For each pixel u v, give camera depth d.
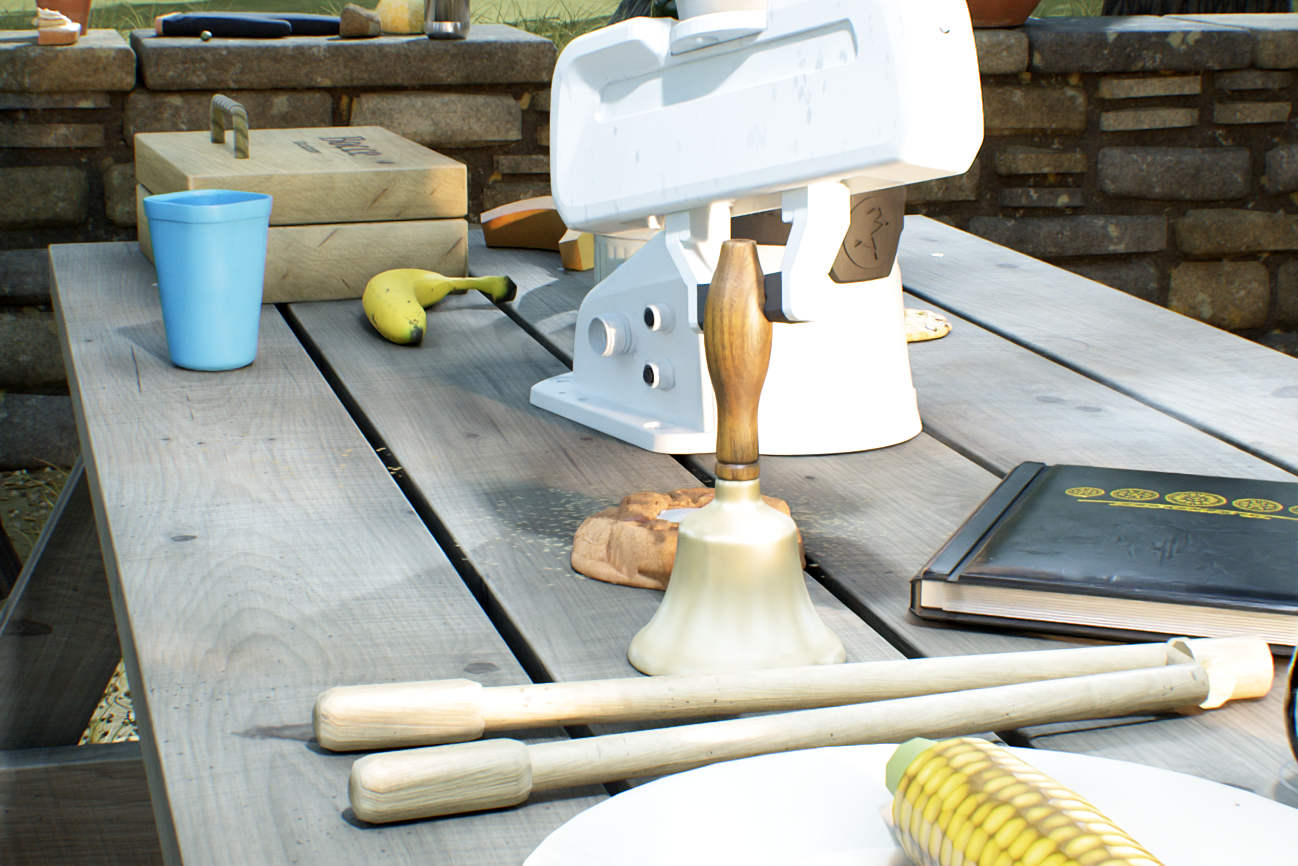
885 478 1.258
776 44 0.934
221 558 1.111
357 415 1.434
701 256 0.980
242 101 4.352
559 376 1.453
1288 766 0.863
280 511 1.191
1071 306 1.737
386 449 1.334
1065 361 1.558
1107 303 1.749
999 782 0.711
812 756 0.808
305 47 4.349
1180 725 0.903
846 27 0.907
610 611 1.036
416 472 1.267
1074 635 0.996
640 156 0.985
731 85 0.951
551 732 0.894
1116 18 5.096
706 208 0.979
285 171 1.720
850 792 0.797
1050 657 0.922
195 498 1.214
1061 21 4.996
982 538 1.067
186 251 1.483
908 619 1.027
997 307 1.732
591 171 1.007
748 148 0.938
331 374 1.534
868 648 0.989
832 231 0.934
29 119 4.306
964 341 1.611
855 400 1.311
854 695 0.905
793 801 0.790
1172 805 0.780
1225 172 4.855
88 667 1.875
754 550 0.946
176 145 1.867
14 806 1.841
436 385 1.473
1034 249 4.777
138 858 1.873
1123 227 4.816
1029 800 0.695
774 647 0.946
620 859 0.743
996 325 1.667
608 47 0.987
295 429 1.360
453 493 1.225
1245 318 4.929
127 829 1.866
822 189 0.929
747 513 0.955
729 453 0.954
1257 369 1.527
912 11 0.884
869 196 1.299
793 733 0.851
